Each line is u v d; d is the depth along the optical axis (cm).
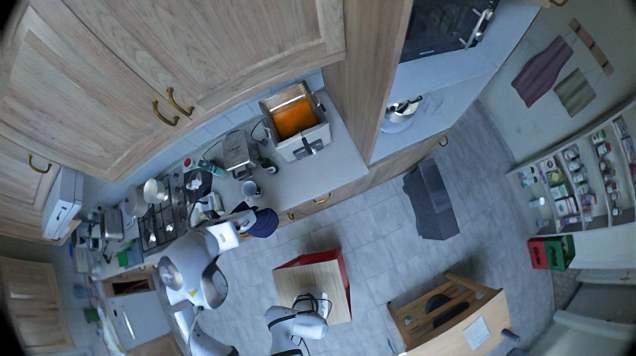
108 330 76.7
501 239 155.5
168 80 37.2
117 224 100.9
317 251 176.3
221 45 37.4
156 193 97.4
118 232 99.3
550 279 123.9
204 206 45.6
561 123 93.0
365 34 39.2
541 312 112.4
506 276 142.2
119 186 98.4
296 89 98.0
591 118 57.4
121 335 83.0
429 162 139.5
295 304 76.4
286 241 181.5
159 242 98.1
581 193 74.1
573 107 72.2
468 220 167.3
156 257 97.6
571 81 64.5
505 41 43.2
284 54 48.7
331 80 91.8
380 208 181.5
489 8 35.5
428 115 105.9
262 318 160.6
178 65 35.8
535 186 146.6
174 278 26.0
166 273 26.1
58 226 29.6
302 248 178.3
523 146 151.9
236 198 103.5
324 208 170.2
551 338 78.2
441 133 104.2
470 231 164.0
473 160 183.4
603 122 40.4
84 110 24.8
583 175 71.9
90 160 37.4
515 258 145.7
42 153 17.8
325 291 96.8
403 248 168.7
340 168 102.3
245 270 176.4
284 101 102.3
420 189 147.9
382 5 27.3
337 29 46.5
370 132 71.5
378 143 104.1
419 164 140.0
